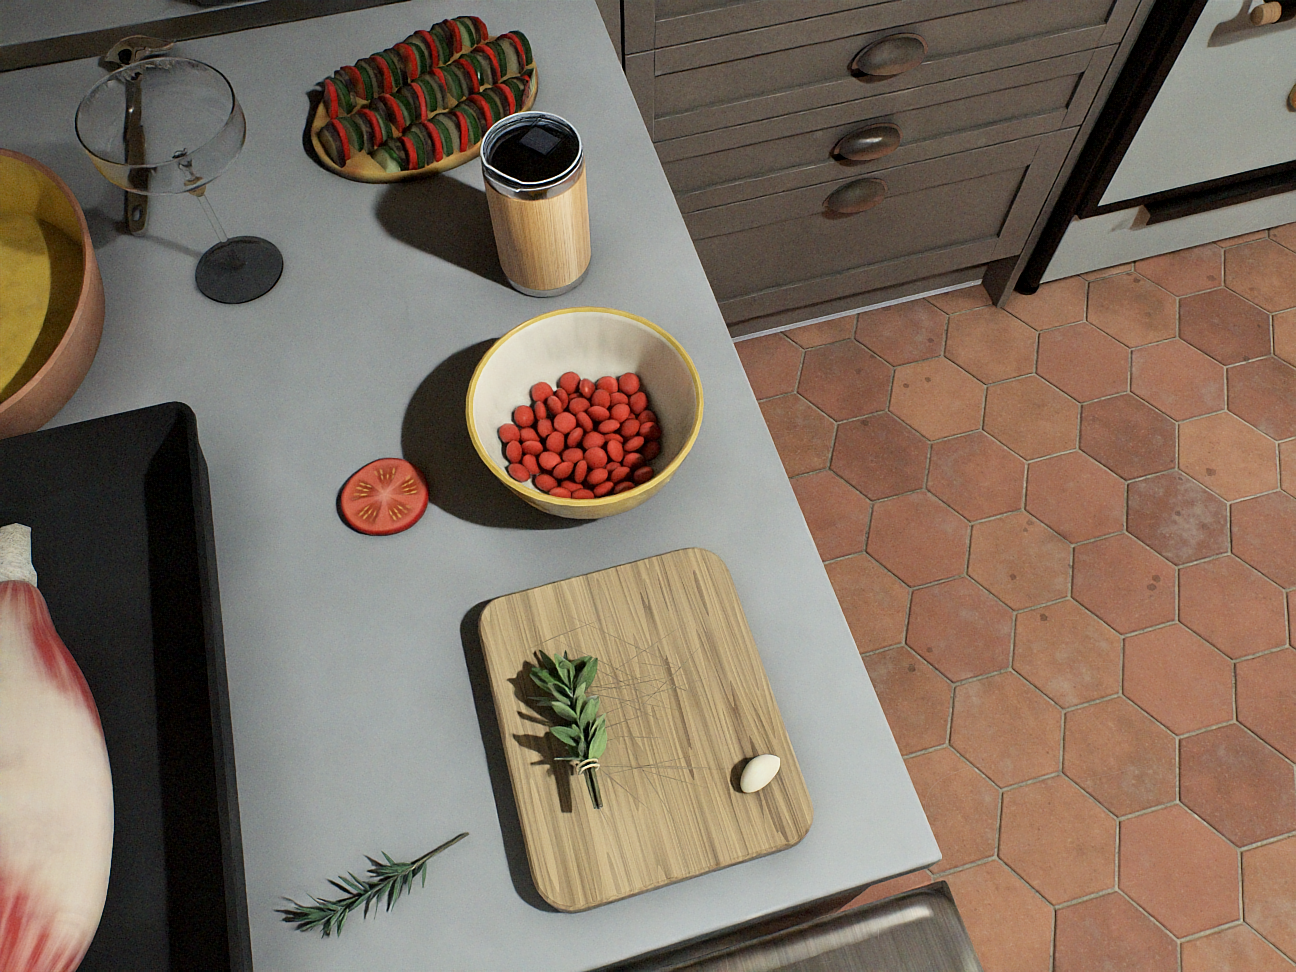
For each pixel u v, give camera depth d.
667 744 0.632
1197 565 1.690
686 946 0.640
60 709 0.605
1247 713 1.571
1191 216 1.810
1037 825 1.494
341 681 0.673
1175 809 1.505
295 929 0.602
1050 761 1.538
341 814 0.633
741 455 0.754
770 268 1.662
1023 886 1.454
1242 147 1.657
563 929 0.601
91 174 0.893
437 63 0.938
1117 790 1.518
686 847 0.603
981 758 1.541
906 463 1.786
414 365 0.795
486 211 0.871
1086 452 1.795
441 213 0.870
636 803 0.615
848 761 0.646
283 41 0.975
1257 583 1.674
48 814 0.556
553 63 0.959
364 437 0.763
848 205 1.534
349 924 0.603
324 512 0.733
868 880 0.613
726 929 0.615
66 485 0.735
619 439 0.737
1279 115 1.613
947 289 1.961
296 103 0.935
